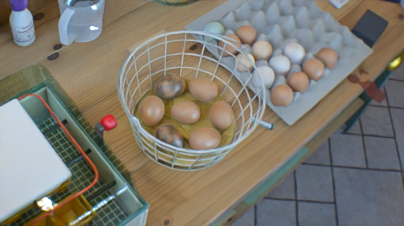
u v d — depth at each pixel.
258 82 0.893
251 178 0.807
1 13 0.992
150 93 0.898
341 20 1.068
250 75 0.905
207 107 0.883
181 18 1.051
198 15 1.059
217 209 0.769
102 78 0.937
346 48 0.968
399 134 1.845
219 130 0.849
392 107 1.938
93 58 0.969
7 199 0.553
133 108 0.895
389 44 1.025
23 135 0.612
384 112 1.917
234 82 0.942
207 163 0.786
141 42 0.845
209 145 0.792
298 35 0.992
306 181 1.707
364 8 1.099
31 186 0.566
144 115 0.835
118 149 0.838
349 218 1.607
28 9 1.038
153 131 0.845
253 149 0.845
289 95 0.859
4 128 0.618
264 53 0.927
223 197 0.783
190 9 1.070
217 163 0.825
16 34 0.953
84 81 0.931
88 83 0.928
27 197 0.557
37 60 0.960
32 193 0.560
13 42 0.988
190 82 0.889
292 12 1.048
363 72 0.969
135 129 0.866
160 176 0.806
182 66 0.964
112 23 1.033
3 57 0.961
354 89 0.939
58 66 0.952
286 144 0.853
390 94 1.981
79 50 0.981
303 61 0.943
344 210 1.629
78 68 0.951
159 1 1.082
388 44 1.025
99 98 0.907
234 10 1.038
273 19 1.038
